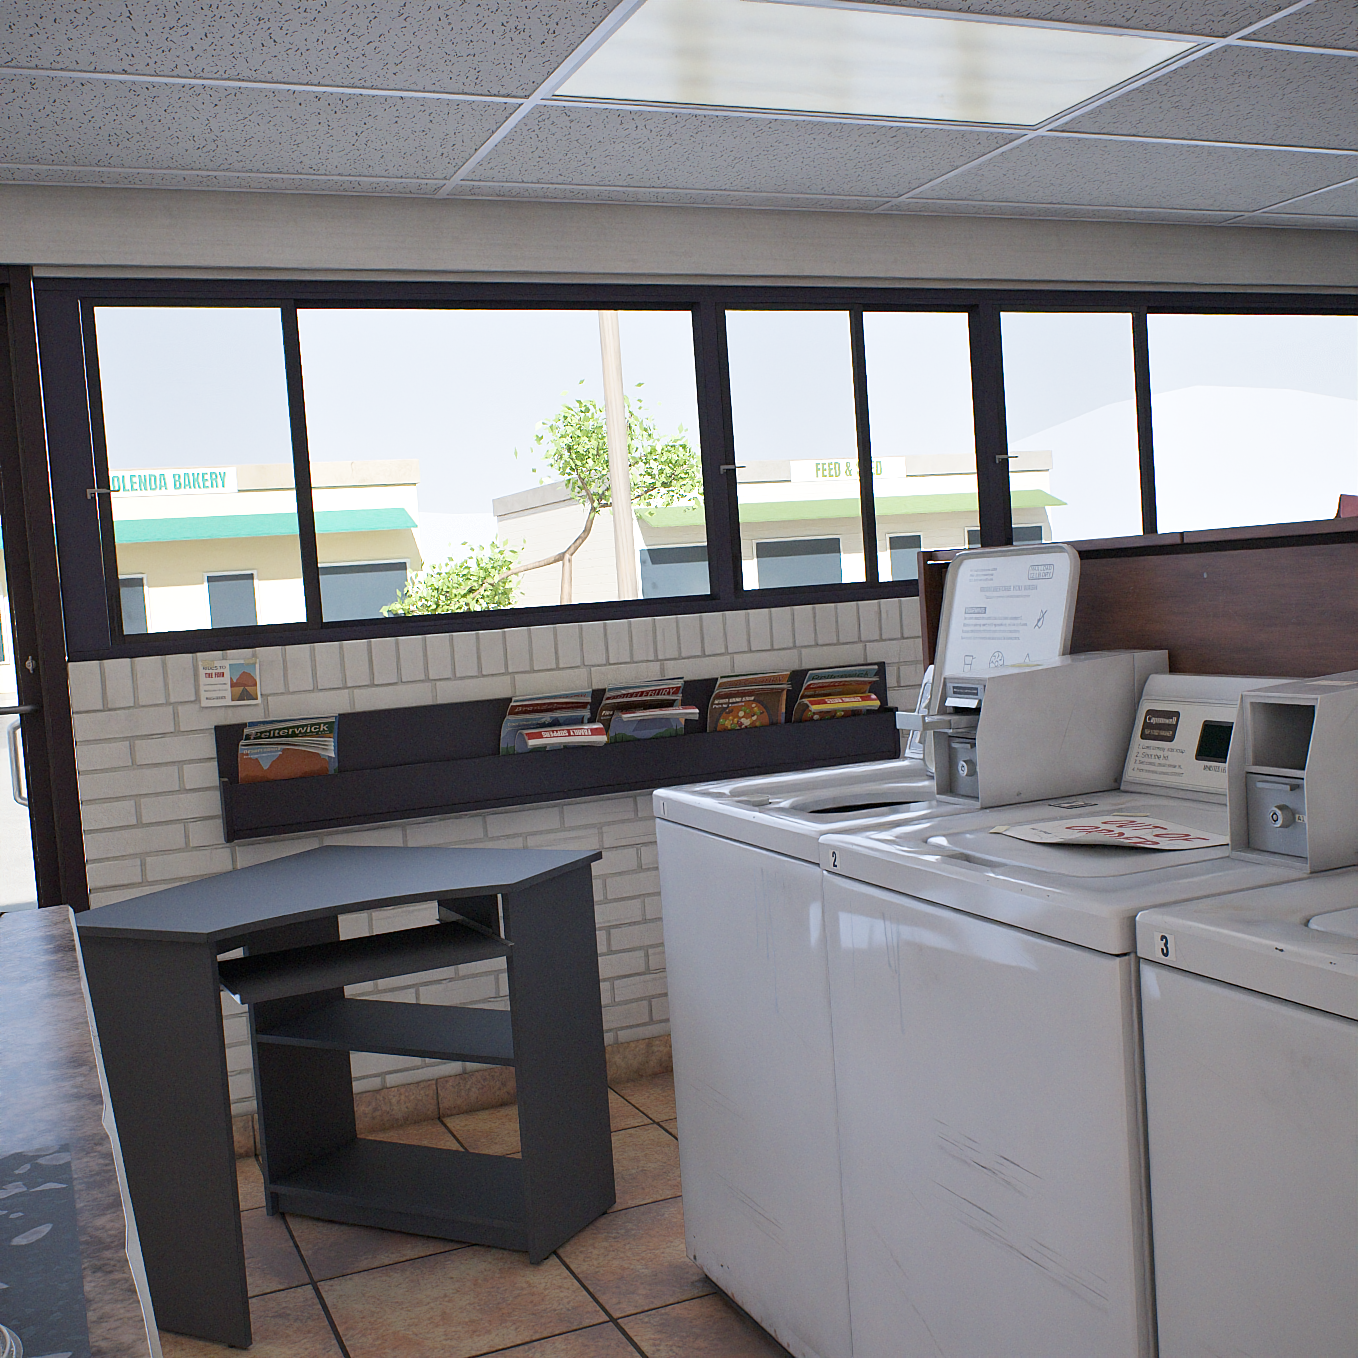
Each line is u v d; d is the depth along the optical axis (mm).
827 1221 2323
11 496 3577
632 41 2811
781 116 3313
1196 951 1521
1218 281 4755
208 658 3614
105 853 3540
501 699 3878
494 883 2890
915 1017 2003
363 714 3742
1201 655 2425
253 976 2753
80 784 3514
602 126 3312
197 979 2677
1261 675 2311
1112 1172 1653
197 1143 2713
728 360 4162
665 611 4107
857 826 2261
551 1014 3037
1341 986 1354
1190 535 2392
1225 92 3365
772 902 2400
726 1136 2649
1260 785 1797
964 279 4421
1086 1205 1701
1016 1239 1834
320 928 3453
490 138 3326
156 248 3538
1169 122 3575
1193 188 4251
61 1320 853
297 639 3731
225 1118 2677
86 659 3544
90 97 2896
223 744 3615
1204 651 2418
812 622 4240
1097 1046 1658
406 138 3295
